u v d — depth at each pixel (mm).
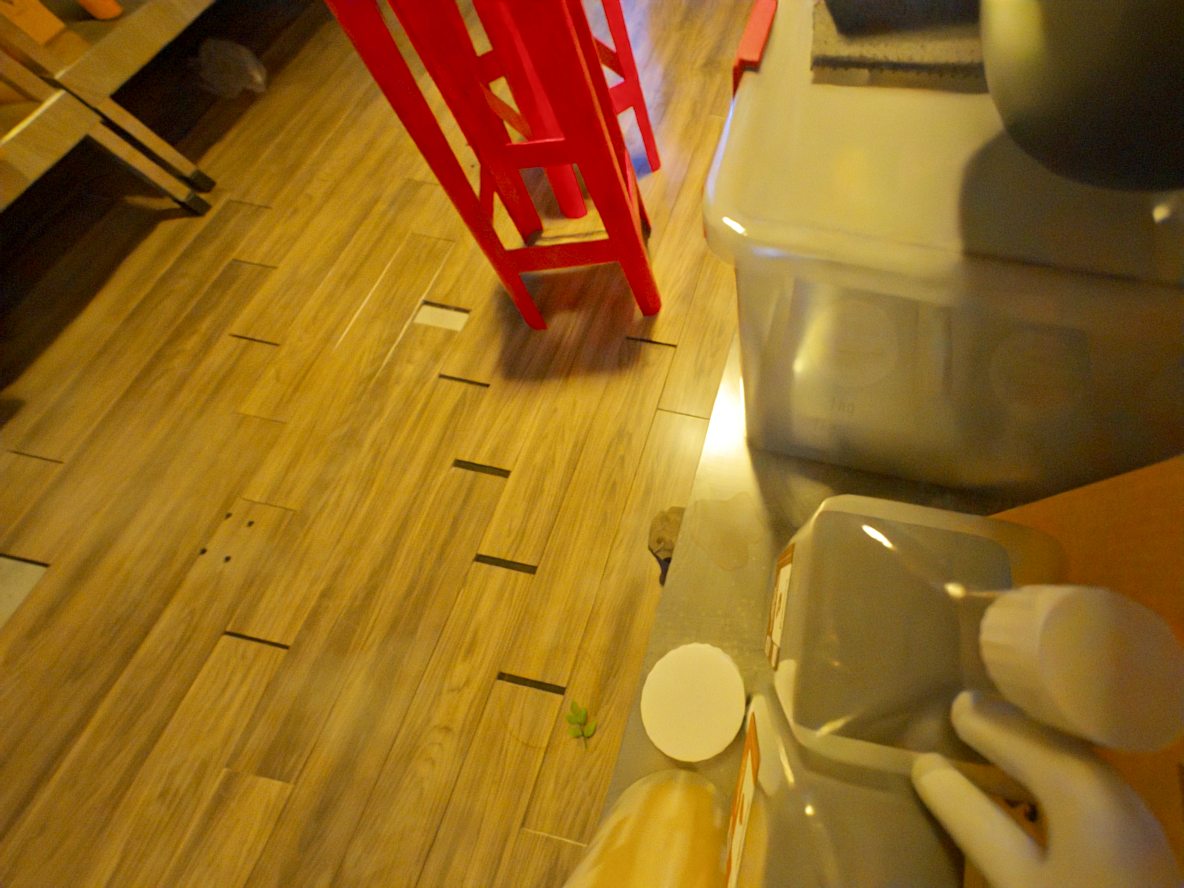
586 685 504
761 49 185
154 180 678
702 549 386
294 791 467
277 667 507
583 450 604
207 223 735
